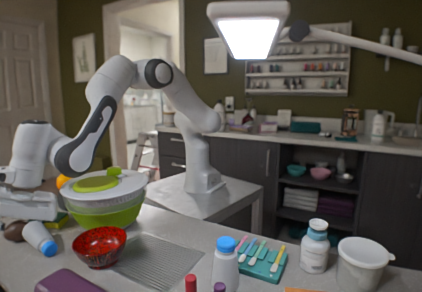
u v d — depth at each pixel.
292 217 1.597
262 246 0.623
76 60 3.054
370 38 1.594
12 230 0.608
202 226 0.754
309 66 1.816
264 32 0.296
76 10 2.911
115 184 0.713
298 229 1.777
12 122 2.816
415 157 1.204
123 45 5.884
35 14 2.861
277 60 1.916
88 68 2.967
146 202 1.099
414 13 1.430
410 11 1.439
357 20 1.608
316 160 1.921
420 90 1.511
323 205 1.615
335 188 1.436
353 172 1.723
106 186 0.685
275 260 0.568
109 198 0.630
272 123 1.722
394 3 1.475
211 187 1.174
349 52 1.620
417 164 1.205
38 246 0.573
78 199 0.615
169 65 0.841
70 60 3.130
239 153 1.683
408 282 0.488
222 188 1.191
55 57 3.207
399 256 1.321
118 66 0.753
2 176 0.573
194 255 0.617
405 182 1.248
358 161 1.692
